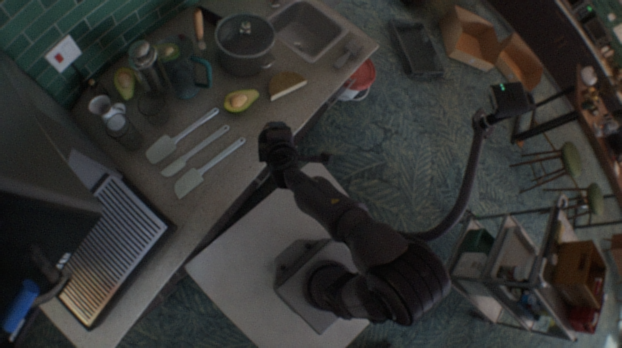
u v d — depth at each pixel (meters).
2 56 0.307
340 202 0.332
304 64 0.906
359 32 1.004
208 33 0.846
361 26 2.199
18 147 0.177
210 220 0.729
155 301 1.016
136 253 0.593
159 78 0.680
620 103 2.259
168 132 0.748
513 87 0.414
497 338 1.904
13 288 0.173
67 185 0.234
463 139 2.212
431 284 0.225
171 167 0.718
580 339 2.262
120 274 0.599
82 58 0.603
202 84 0.741
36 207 0.164
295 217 0.854
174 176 0.728
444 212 1.997
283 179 0.473
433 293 0.224
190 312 1.433
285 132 0.550
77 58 0.586
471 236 1.730
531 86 2.559
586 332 0.933
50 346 1.115
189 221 0.714
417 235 0.576
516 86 0.412
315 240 0.808
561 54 2.583
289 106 0.858
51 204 0.185
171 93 0.773
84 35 0.554
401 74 2.181
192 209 0.723
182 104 0.775
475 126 0.552
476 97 2.393
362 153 1.919
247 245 0.801
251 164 0.790
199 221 0.721
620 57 2.167
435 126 2.152
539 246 2.253
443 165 2.087
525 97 0.402
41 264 0.208
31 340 1.076
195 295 1.463
